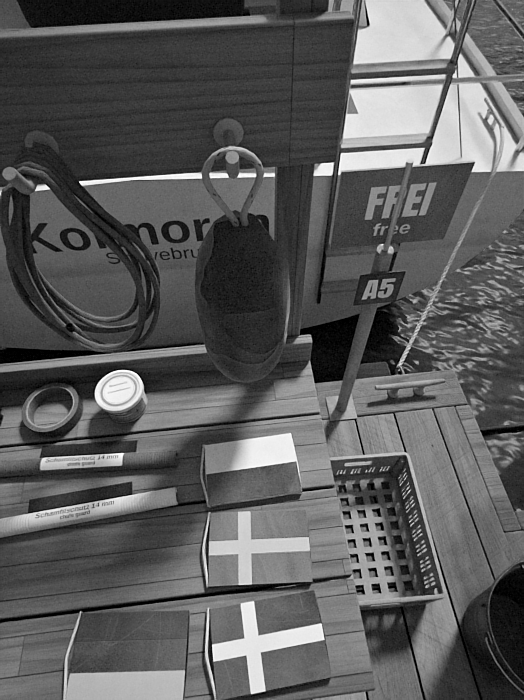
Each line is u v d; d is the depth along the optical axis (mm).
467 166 853
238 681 557
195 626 601
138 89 420
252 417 778
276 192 562
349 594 621
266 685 554
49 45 383
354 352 1327
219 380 822
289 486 696
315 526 673
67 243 1913
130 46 390
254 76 421
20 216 440
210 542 650
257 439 741
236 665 566
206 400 798
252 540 651
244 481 701
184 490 706
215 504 681
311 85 434
